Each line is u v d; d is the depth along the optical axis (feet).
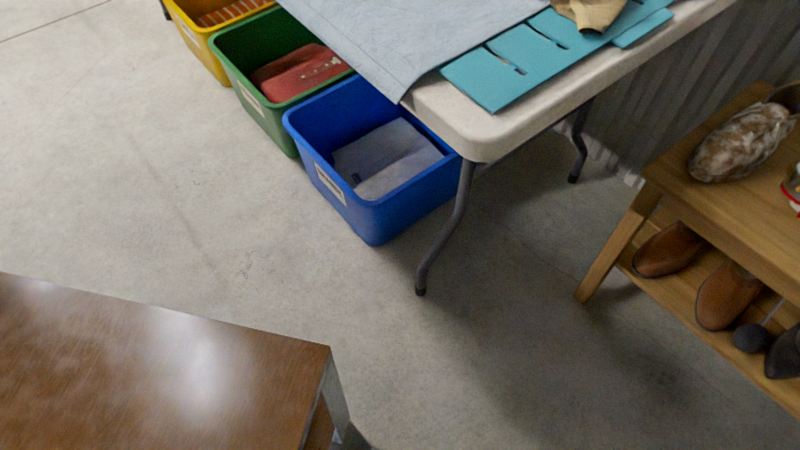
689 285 3.800
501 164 5.177
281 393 2.480
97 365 2.559
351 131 5.054
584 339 4.158
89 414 2.429
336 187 4.304
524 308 4.310
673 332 4.189
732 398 3.897
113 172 5.136
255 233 4.731
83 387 2.499
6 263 4.565
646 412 3.842
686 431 3.767
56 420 2.415
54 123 5.513
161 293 4.397
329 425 3.282
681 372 4.007
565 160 5.204
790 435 3.750
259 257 4.590
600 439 3.739
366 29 2.380
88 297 2.765
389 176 4.701
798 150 3.083
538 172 5.119
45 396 2.476
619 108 4.588
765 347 3.540
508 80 2.212
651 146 4.525
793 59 3.305
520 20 2.431
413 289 4.411
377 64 2.305
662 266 3.741
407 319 4.259
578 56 2.296
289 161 5.208
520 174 5.105
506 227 4.759
